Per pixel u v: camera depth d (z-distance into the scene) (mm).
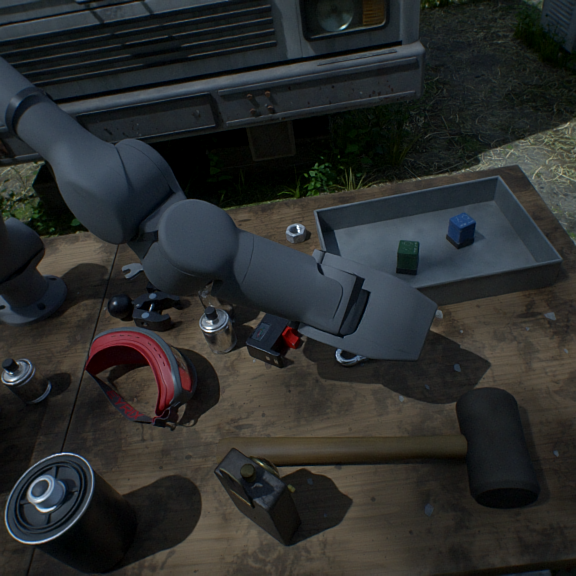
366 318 449
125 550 492
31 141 384
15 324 754
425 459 528
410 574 456
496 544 463
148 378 655
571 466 502
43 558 513
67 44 1747
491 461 458
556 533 462
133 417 610
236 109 1915
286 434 571
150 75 1857
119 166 377
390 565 463
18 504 429
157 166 396
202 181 2522
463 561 457
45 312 758
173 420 575
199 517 519
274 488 422
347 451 514
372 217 797
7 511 429
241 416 596
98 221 385
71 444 602
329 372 621
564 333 612
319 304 435
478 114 2592
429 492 504
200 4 1689
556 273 649
